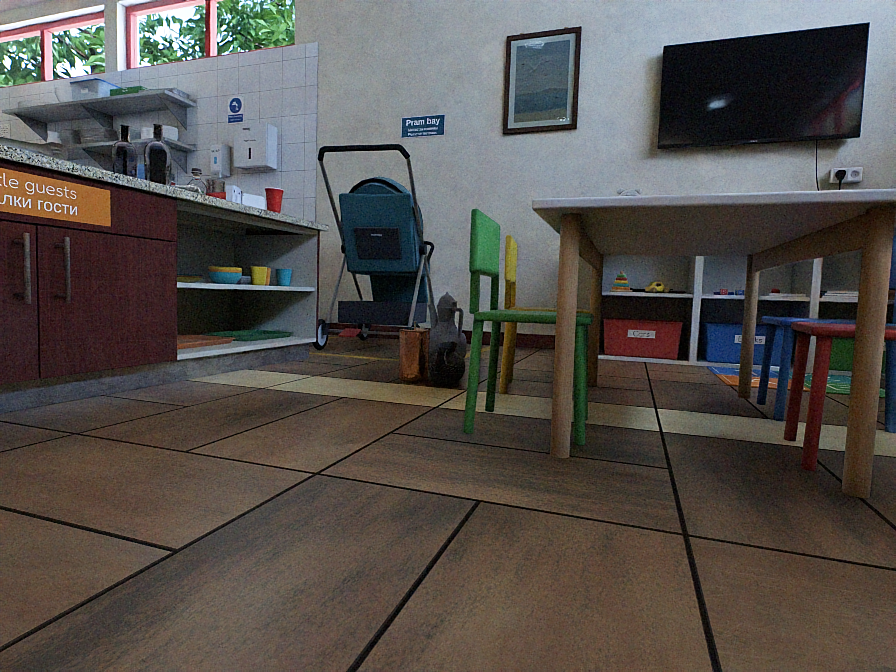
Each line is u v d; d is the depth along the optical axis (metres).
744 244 1.493
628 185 3.102
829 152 2.766
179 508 0.772
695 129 2.906
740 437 1.285
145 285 1.588
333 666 0.459
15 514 0.735
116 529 0.700
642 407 1.605
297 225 2.294
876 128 2.695
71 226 1.370
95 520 0.725
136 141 3.929
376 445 1.120
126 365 1.542
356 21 3.621
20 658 0.456
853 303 2.753
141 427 1.200
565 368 1.059
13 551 0.635
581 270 3.217
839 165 2.755
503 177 3.344
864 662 0.486
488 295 3.420
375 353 2.772
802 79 2.729
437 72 3.450
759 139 2.808
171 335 1.688
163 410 1.369
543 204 1.005
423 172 3.521
